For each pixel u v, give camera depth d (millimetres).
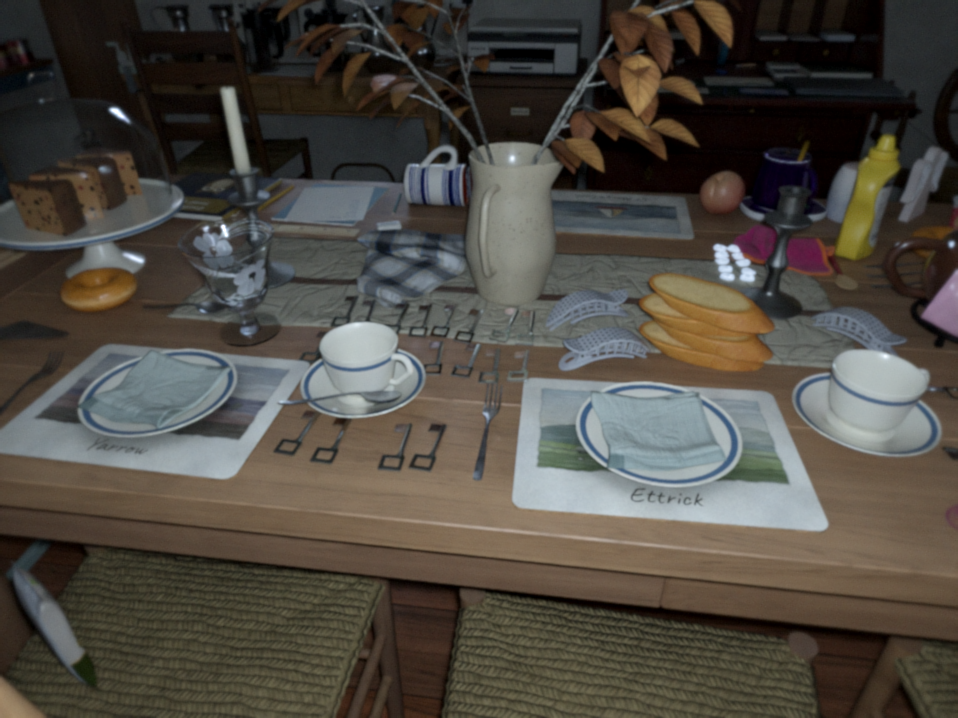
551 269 1067
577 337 889
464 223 1239
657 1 2738
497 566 715
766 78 2348
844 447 701
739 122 2475
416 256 1078
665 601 708
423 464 684
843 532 603
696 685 805
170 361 810
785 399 773
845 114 2411
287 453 695
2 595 951
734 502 629
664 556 598
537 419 737
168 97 2398
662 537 600
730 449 670
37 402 771
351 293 1003
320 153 3328
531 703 787
